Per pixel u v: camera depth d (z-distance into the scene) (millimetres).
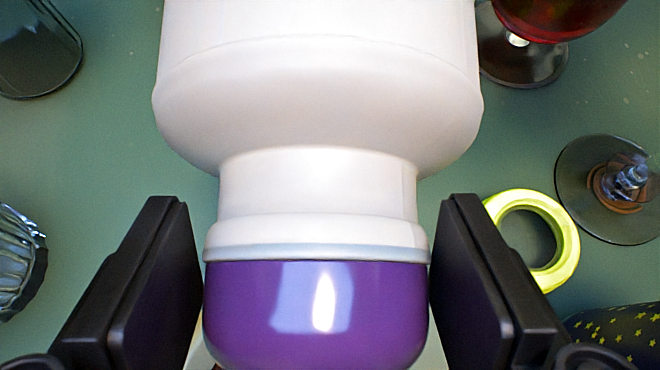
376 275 84
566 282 254
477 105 96
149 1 311
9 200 257
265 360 81
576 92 300
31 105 279
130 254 75
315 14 77
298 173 88
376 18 79
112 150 271
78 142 271
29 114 277
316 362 79
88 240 251
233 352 84
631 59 312
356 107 80
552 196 273
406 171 99
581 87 302
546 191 274
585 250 261
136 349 67
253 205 90
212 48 81
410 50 79
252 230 85
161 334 78
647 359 160
